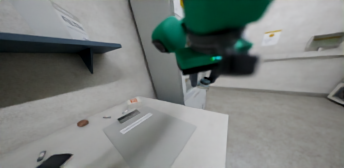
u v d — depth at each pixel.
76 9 0.377
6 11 0.265
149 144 0.273
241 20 0.080
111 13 0.482
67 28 0.264
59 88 0.370
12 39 0.186
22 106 0.308
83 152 0.271
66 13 0.277
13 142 0.304
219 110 1.536
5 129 0.290
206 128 0.316
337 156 0.747
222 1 0.067
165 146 0.262
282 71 1.747
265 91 2.046
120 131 0.339
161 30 0.132
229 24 0.082
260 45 1.726
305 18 1.344
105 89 0.512
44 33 0.255
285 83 1.810
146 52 0.652
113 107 0.548
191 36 0.109
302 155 0.777
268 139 0.948
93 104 0.475
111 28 0.492
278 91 1.927
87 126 0.391
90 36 0.426
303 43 1.463
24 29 0.291
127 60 0.595
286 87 1.832
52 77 0.352
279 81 1.841
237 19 0.079
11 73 0.284
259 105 1.568
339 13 1.199
